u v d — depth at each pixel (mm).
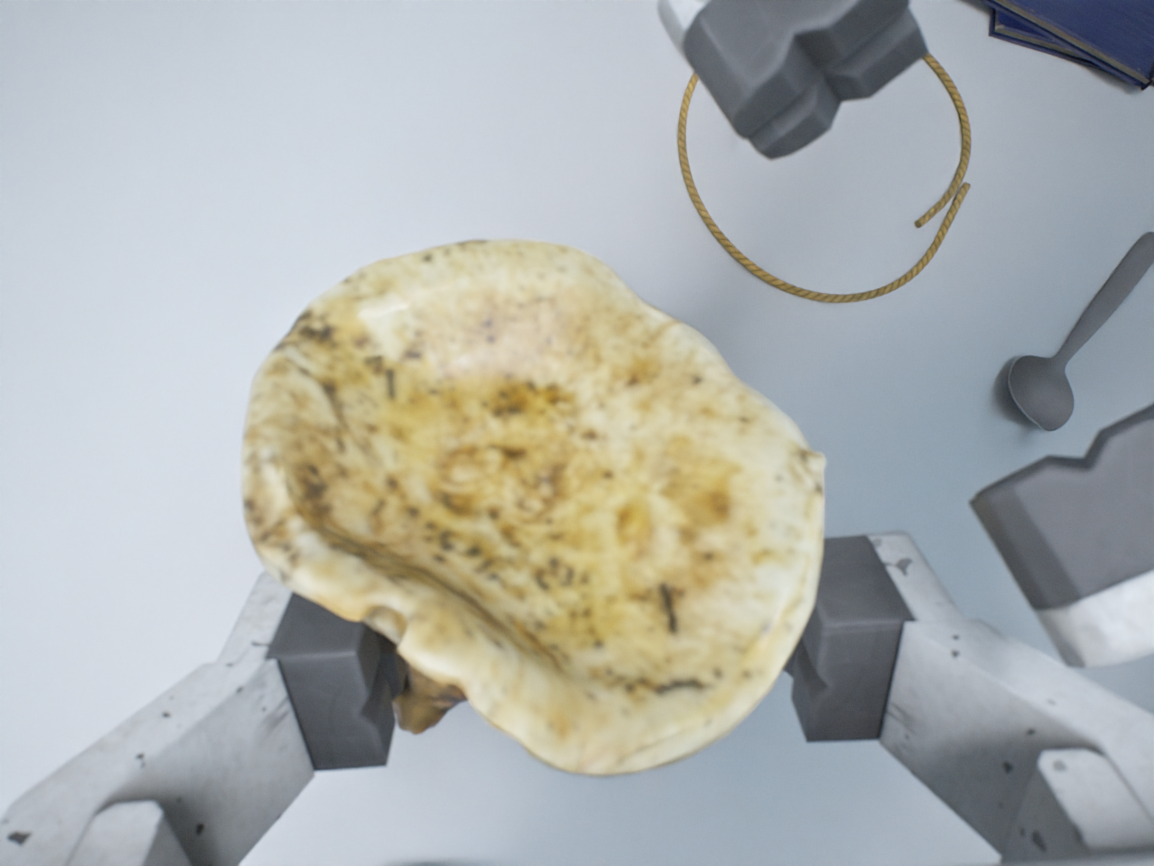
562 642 78
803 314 443
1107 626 56
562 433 93
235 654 80
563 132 453
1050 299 466
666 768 374
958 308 456
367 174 431
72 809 64
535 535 86
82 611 359
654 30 478
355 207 425
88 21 433
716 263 444
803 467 86
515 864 355
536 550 85
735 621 78
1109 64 501
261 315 404
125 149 417
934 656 76
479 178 439
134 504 373
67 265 398
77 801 64
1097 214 486
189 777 72
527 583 82
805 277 449
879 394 436
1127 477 55
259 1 449
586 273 99
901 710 83
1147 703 411
